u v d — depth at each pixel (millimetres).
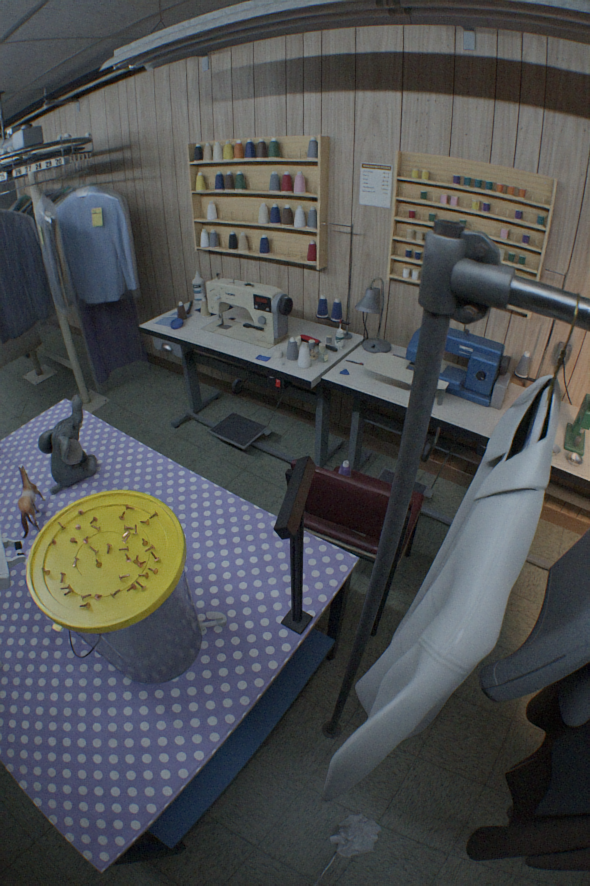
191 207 2271
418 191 1621
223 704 830
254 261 2358
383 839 996
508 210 1447
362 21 867
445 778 1161
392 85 1385
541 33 641
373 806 1103
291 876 895
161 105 2026
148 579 687
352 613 1766
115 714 786
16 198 3471
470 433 1561
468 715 1355
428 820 1036
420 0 643
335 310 2092
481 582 286
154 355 3456
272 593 1071
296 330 2238
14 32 914
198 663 909
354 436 2210
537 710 894
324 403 2201
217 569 1129
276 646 951
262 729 1176
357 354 2022
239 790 1161
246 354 2026
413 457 460
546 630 469
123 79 2023
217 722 795
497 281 302
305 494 711
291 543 787
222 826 1044
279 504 2285
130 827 577
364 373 1880
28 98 2169
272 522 1264
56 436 1286
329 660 1592
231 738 1146
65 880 760
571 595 460
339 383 1813
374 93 1448
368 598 667
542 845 405
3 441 1568
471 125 1327
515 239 1500
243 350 2060
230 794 1146
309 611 1029
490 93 1197
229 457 2585
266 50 1532
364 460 2484
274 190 1940
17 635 913
